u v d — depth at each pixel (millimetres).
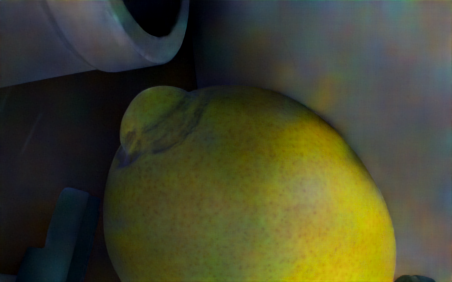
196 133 153
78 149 219
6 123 215
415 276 185
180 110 159
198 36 185
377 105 194
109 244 167
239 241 145
